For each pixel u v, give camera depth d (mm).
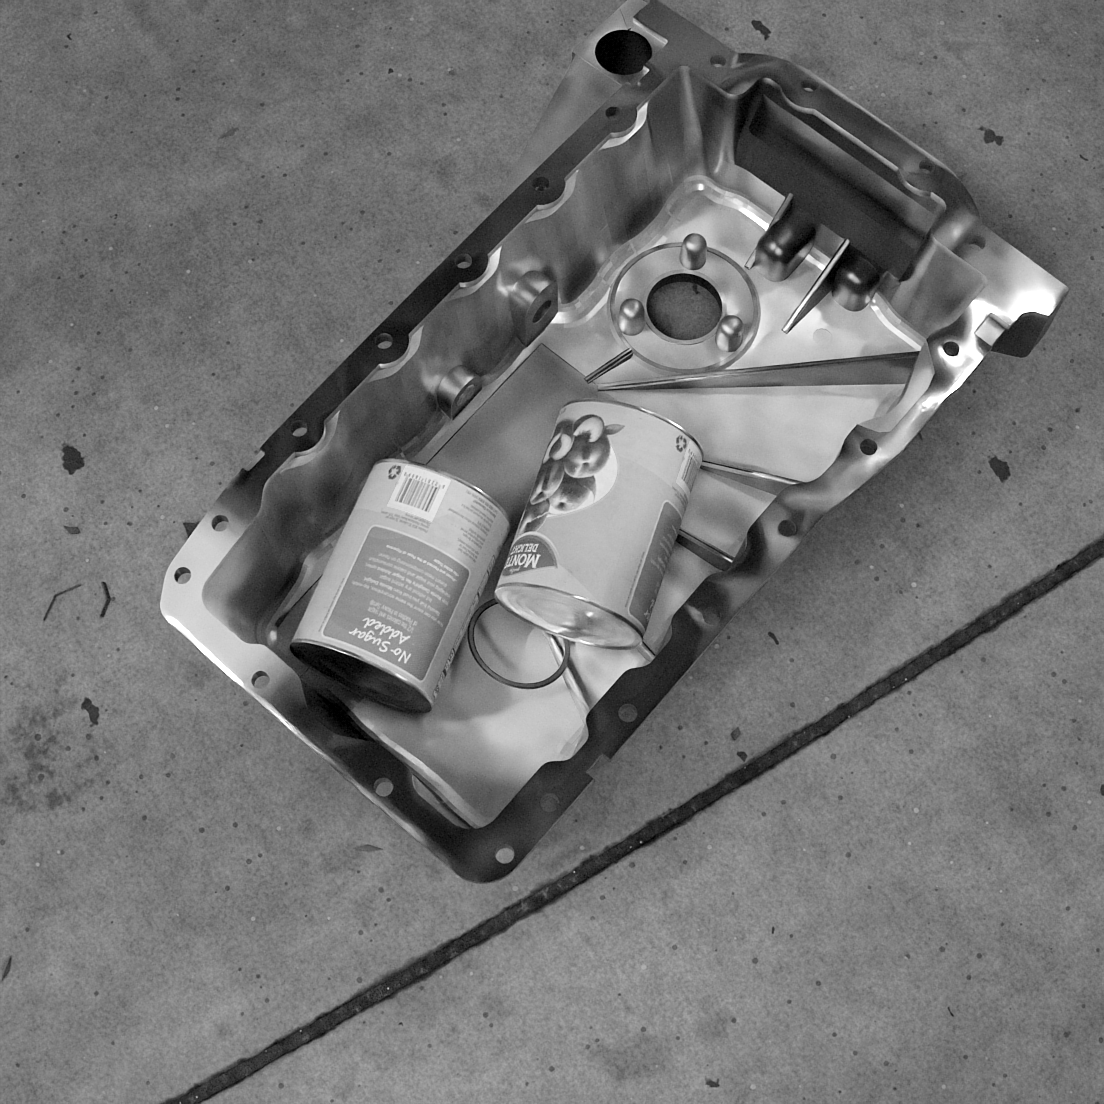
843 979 851
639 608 842
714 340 954
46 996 845
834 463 833
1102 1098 829
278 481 841
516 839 774
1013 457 943
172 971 850
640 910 863
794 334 958
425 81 1020
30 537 925
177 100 1017
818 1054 839
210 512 824
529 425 941
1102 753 889
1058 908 862
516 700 890
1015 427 949
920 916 861
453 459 934
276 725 893
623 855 875
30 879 864
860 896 865
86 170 1001
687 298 973
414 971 855
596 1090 833
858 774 885
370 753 786
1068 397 955
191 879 866
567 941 857
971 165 1004
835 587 918
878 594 917
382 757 786
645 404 944
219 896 863
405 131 1009
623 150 902
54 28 1037
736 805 880
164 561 921
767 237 947
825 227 944
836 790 883
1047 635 910
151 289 975
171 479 937
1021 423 949
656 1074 836
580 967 853
